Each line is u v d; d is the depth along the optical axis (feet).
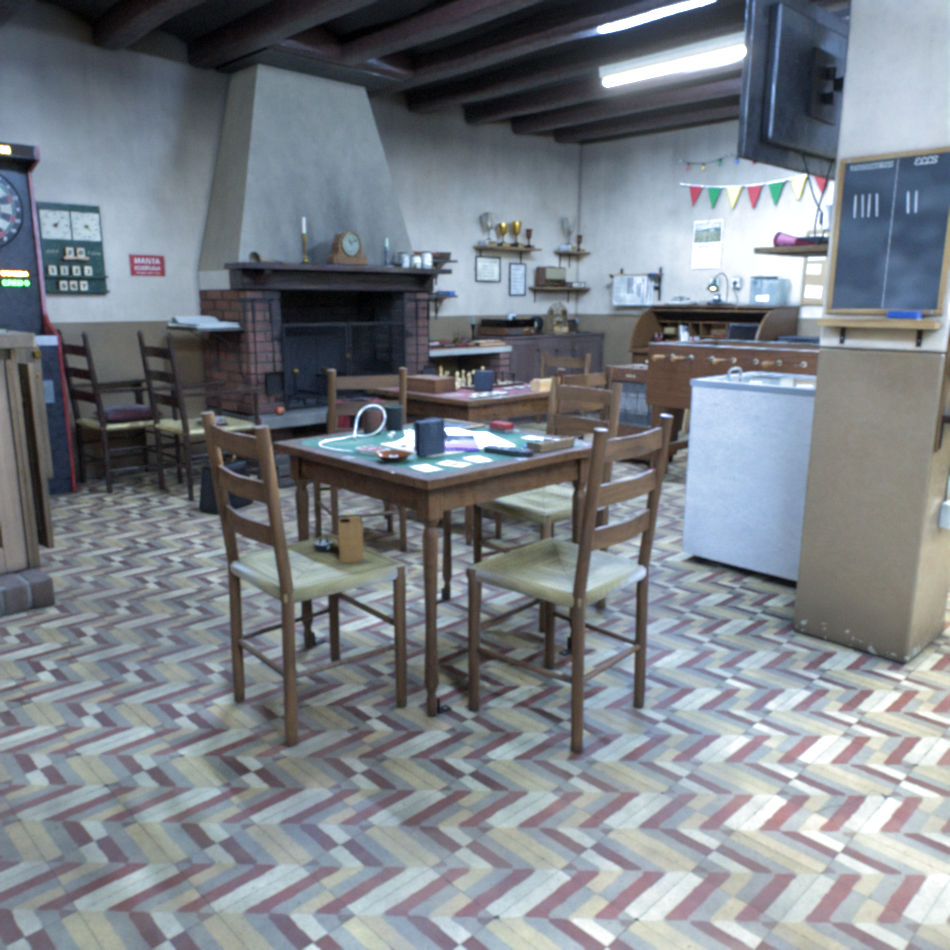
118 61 17.166
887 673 8.784
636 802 6.522
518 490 8.182
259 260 17.419
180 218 18.599
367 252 20.081
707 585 11.460
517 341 25.170
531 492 10.628
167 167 18.217
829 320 8.799
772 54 8.535
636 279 26.297
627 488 6.994
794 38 8.699
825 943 5.103
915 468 8.601
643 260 26.665
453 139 23.841
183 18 16.896
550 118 24.241
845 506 9.195
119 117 17.352
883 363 8.679
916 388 8.480
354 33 17.164
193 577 11.725
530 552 8.107
